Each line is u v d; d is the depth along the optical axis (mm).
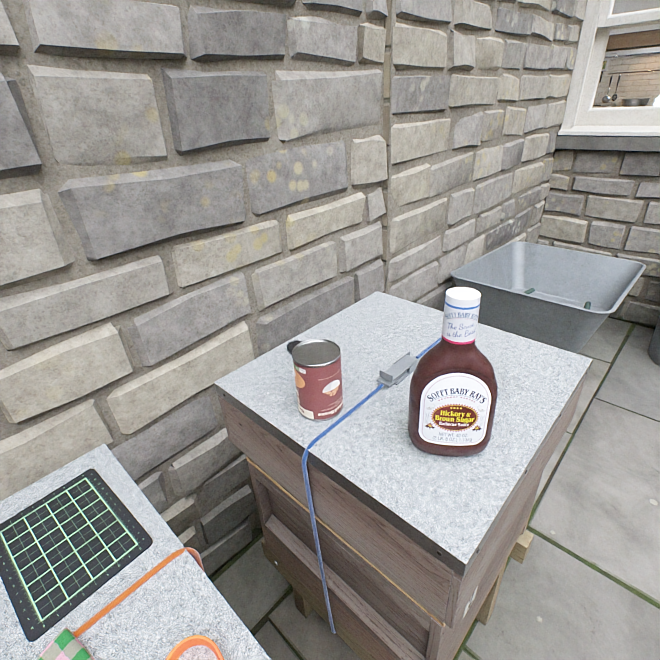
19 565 458
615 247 2373
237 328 1052
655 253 2254
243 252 985
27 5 583
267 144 958
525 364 741
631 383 1982
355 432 613
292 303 1179
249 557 1324
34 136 638
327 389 609
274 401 687
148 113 738
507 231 2193
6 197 633
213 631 392
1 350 694
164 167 800
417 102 1273
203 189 848
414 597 543
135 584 428
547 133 2219
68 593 428
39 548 474
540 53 1828
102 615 406
